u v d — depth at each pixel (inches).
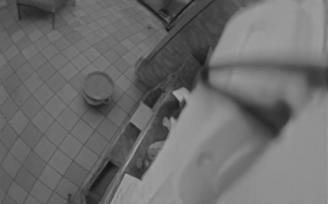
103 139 50.13
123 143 46.49
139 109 55.26
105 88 48.19
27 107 33.58
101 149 48.23
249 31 2.31
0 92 25.78
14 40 31.64
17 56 32.79
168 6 105.18
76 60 52.01
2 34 26.33
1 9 23.19
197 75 37.64
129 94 64.44
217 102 2.57
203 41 38.93
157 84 63.29
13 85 30.55
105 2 73.46
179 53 46.20
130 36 77.18
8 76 29.16
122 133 47.56
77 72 51.08
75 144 42.50
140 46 79.50
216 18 31.55
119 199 16.40
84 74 52.99
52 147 36.42
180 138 3.26
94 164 44.37
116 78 62.68
